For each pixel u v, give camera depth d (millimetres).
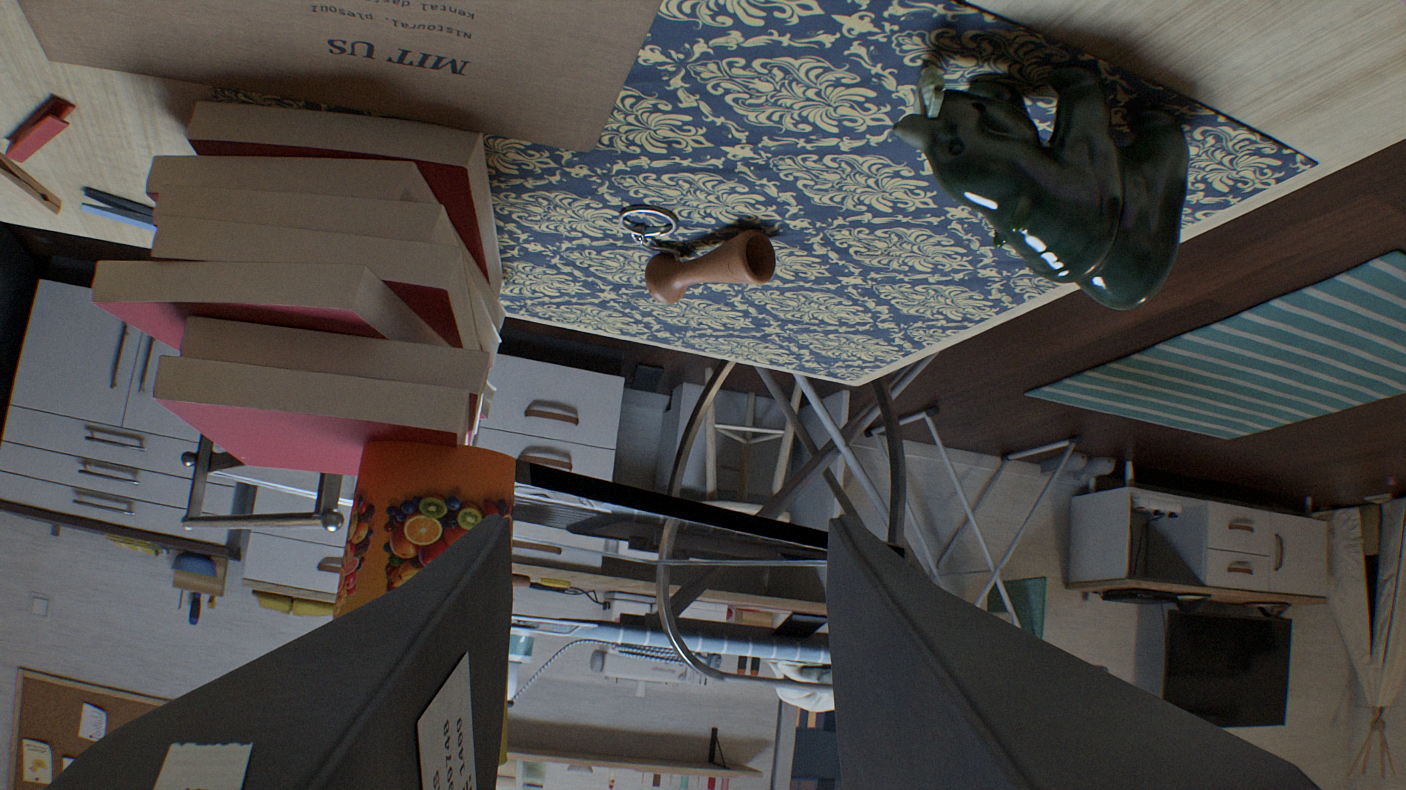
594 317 591
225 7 295
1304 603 4245
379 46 316
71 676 2935
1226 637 4202
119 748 65
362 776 72
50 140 410
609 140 378
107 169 440
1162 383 2947
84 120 389
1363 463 3650
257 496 2886
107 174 446
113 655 3000
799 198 409
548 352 3205
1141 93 298
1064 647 4152
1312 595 4201
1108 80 295
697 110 349
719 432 3587
